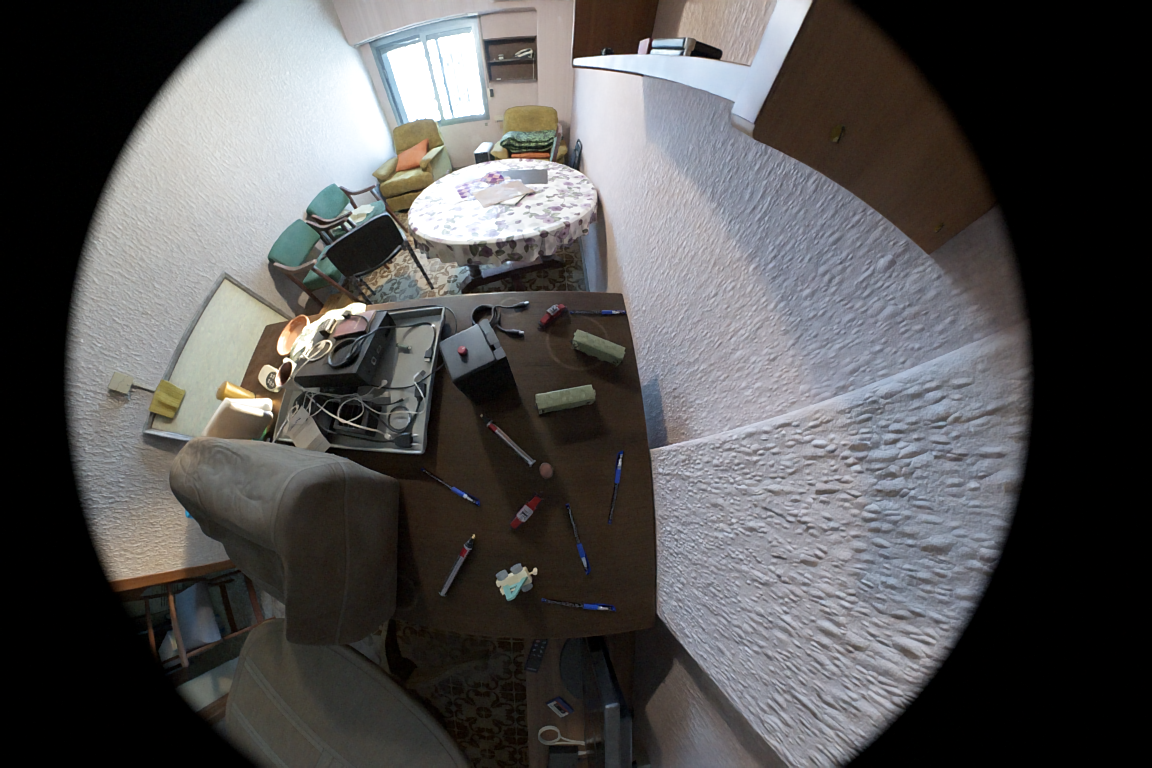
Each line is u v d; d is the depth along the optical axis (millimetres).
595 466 444
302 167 1078
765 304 270
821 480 114
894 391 67
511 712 691
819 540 103
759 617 131
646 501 416
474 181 1197
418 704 301
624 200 815
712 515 247
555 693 475
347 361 406
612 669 338
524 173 1236
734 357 350
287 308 1295
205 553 496
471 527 396
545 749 356
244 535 154
